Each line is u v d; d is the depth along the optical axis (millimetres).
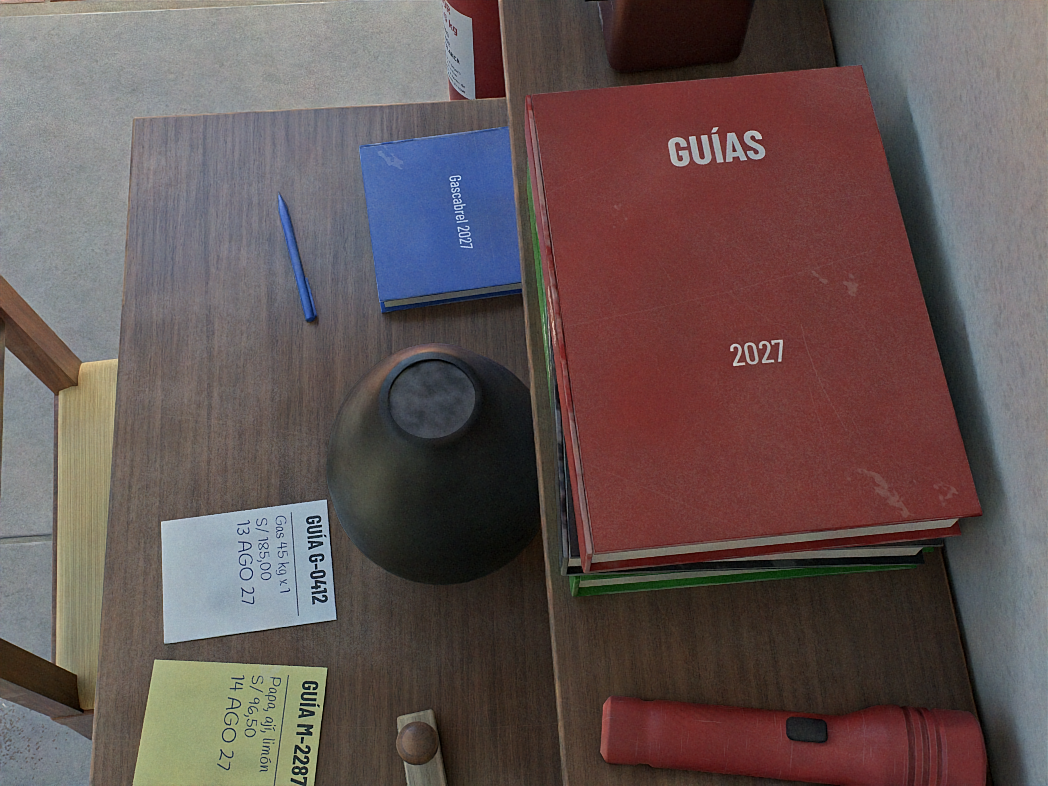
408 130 1236
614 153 616
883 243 595
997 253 548
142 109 2169
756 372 568
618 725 564
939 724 555
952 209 595
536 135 621
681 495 544
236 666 1020
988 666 588
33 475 1897
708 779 583
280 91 2185
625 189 607
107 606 1042
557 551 627
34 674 1215
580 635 610
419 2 2266
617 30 710
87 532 1381
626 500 543
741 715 566
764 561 592
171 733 999
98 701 1011
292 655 1026
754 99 629
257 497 1081
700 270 589
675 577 616
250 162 1220
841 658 606
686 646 608
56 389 1455
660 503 542
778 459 551
